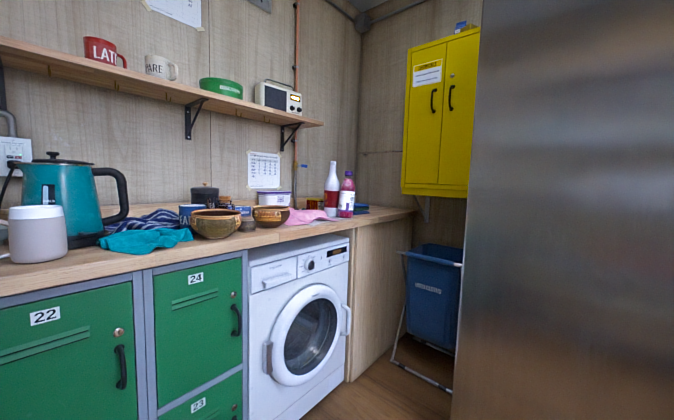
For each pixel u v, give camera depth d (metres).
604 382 0.731
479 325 0.933
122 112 1.007
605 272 0.719
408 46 1.813
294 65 1.599
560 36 0.754
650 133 0.654
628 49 0.671
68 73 0.830
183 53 1.145
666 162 0.640
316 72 1.739
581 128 0.735
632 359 0.694
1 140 0.767
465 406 0.978
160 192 1.124
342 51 1.913
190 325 0.759
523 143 0.823
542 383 0.823
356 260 1.374
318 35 1.725
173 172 1.155
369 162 2.070
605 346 0.726
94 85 0.938
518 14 0.815
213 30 1.231
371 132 2.043
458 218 1.656
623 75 0.679
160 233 0.780
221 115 1.292
